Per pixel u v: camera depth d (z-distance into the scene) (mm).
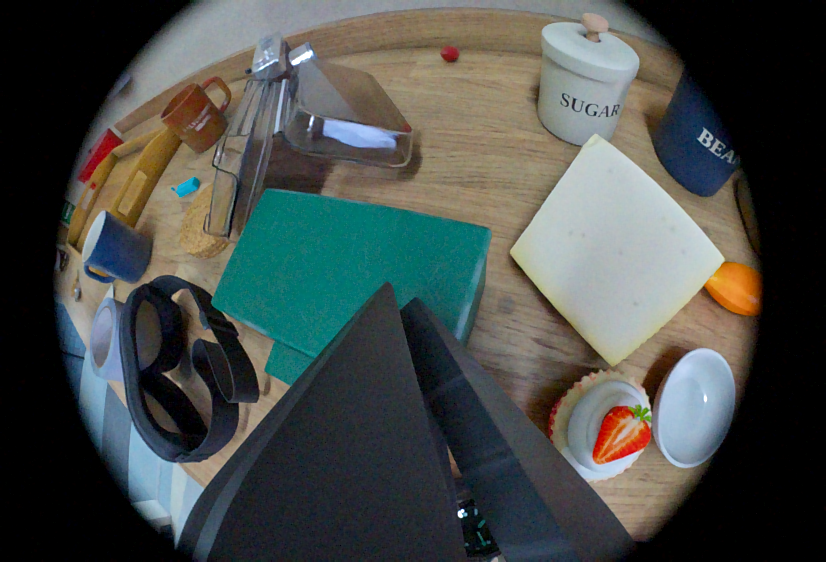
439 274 149
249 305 168
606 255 144
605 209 140
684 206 197
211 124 349
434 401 52
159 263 316
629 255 135
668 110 179
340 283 159
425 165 265
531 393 185
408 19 303
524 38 285
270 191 197
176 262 305
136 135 576
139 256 305
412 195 256
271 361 159
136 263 302
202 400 235
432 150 270
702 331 162
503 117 268
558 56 169
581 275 157
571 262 160
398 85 318
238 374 192
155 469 1147
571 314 164
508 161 249
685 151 174
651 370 167
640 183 122
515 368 193
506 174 245
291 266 170
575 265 158
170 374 253
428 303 146
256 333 245
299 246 173
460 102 287
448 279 147
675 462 116
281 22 339
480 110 277
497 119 269
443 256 152
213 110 345
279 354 160
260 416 218
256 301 168
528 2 242
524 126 259
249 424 218
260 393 225
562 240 161
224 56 411
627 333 141
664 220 117
